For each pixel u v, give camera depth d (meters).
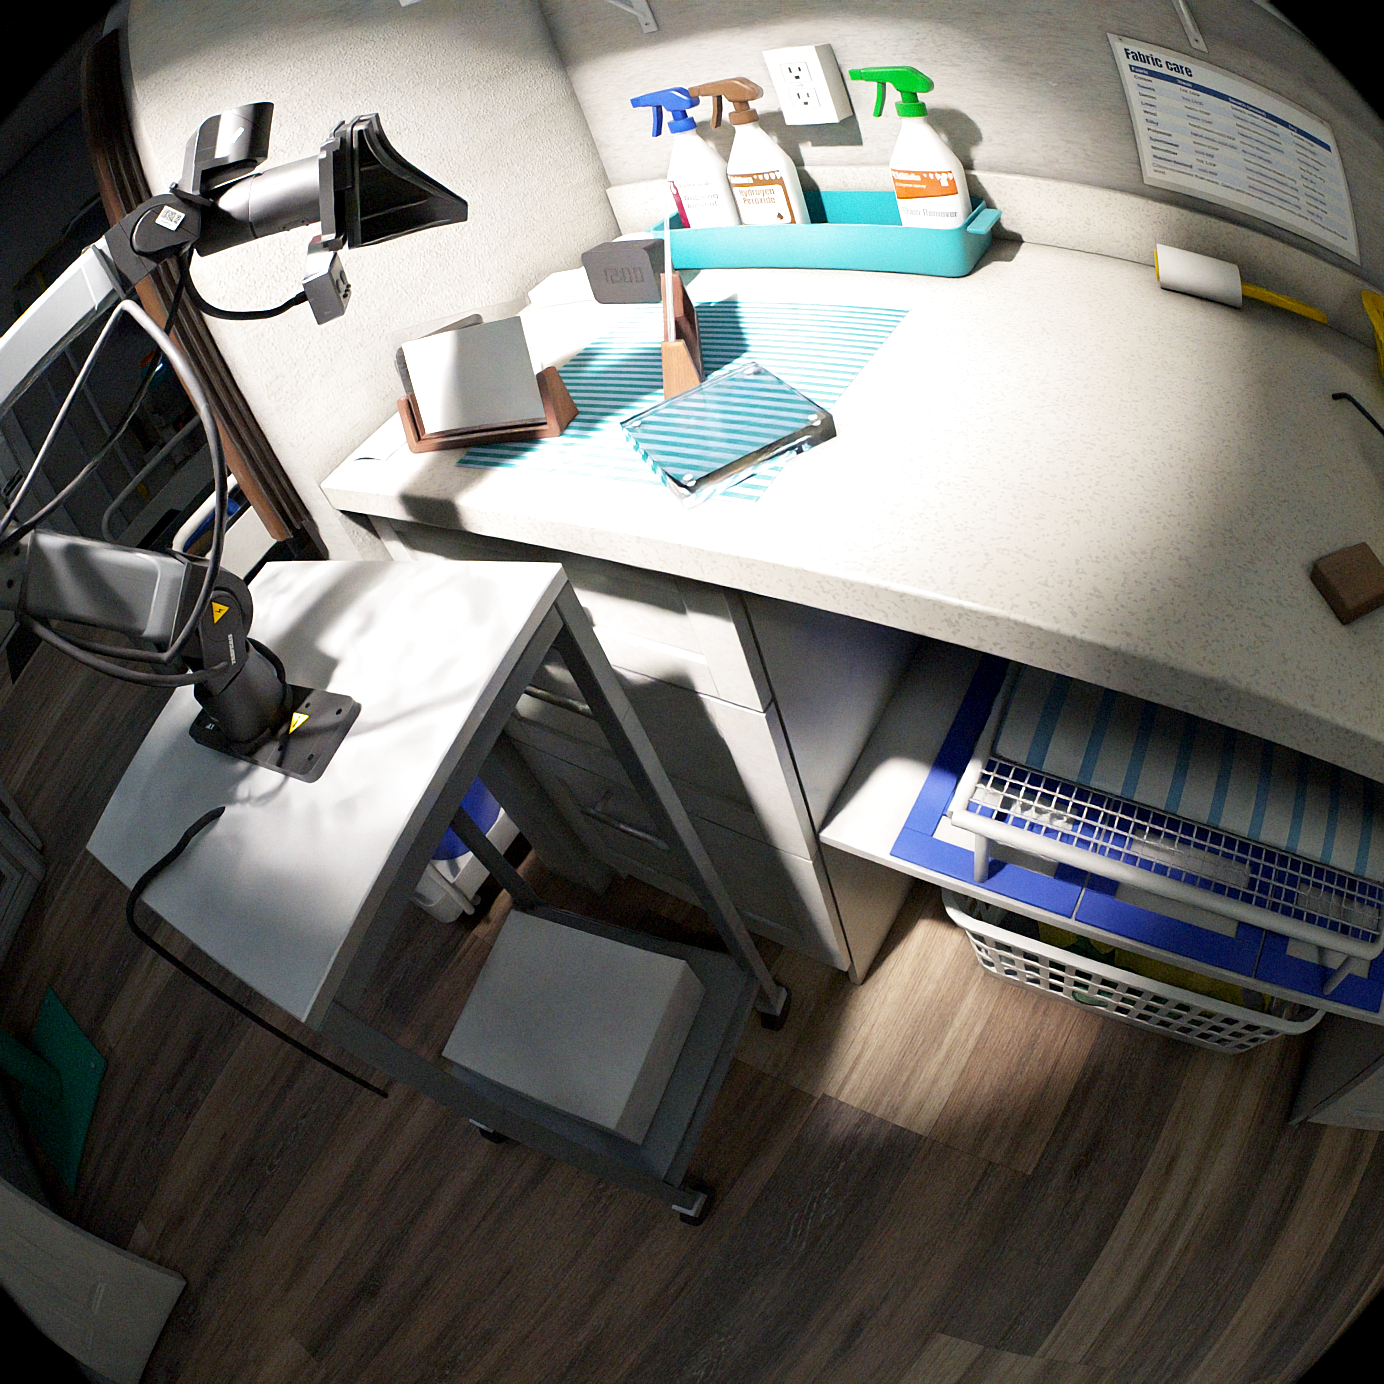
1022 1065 1.086
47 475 1.850
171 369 2.005
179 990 1.616
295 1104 1.355
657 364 0.753
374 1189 1.206
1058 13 0.480
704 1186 1.064
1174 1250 0.771
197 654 0.495
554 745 1.108
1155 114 0.522
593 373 0.780
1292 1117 0.801
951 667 1.006
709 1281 0.996
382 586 0.662
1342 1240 0.544
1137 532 0.454
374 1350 0.963
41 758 2.636
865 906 1.149
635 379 0.744
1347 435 0.451
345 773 0.530
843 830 0.909
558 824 1.351
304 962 0.438
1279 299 0.551
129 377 2.026
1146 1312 0.712
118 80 0.353
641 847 1.263
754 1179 1.096
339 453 0.846
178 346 0.671
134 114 0.417
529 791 1.273
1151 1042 1.026
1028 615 0.440
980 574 0.469
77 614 0.410
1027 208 0.734
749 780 0.860
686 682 0.778
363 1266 1.096
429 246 0.842
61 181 1.279
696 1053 1.041
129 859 0.551
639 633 0.774
